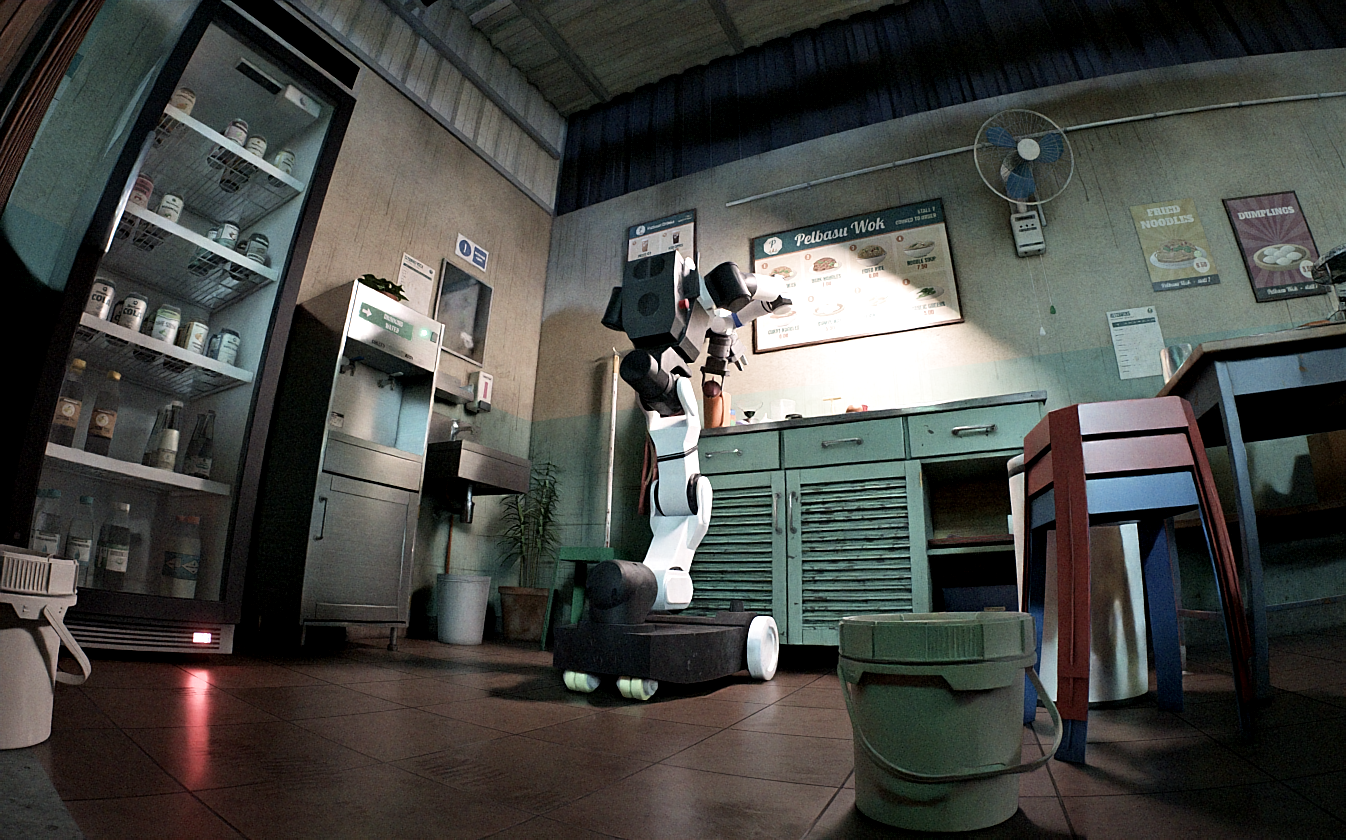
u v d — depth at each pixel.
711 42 3.558
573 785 0.775
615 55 3.715
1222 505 1.806
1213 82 2.126
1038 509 1.056
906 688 0.640
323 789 0.640
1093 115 2.400
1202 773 0.596
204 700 0.944
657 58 3.701
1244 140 2.013
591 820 0.648
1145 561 1.042
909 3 3.120
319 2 2.411
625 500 3.055
